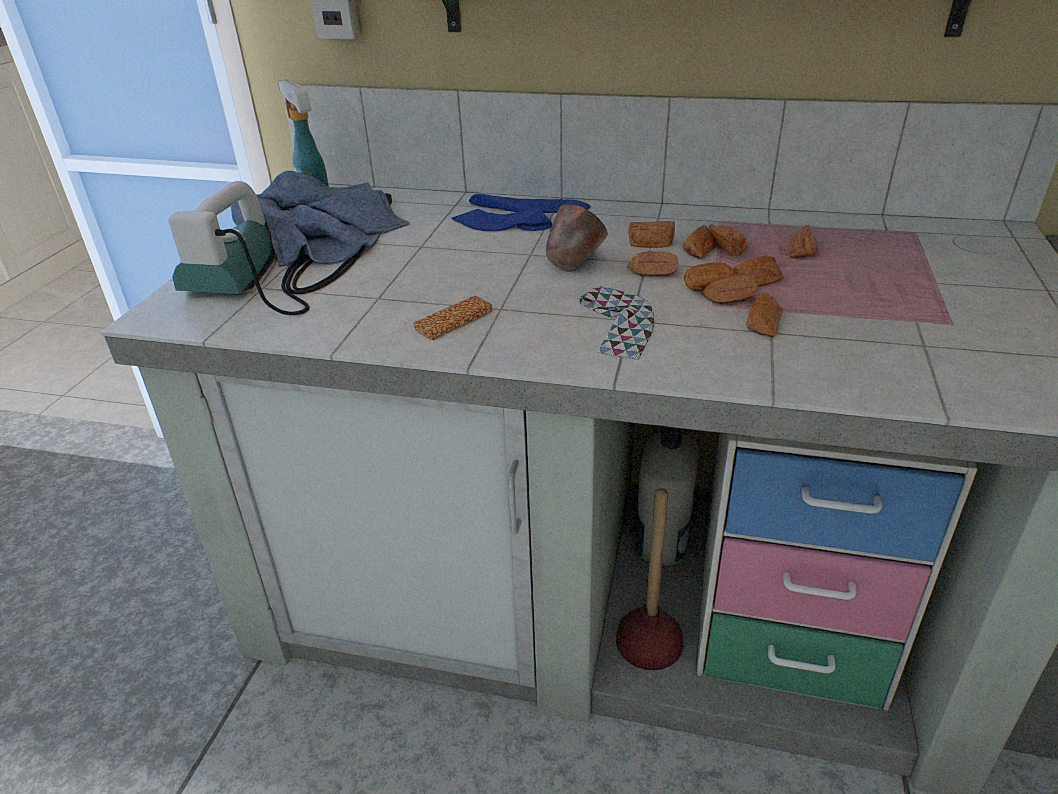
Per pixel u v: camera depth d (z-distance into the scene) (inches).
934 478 45.15
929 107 53.49
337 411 48.53
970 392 39.52
